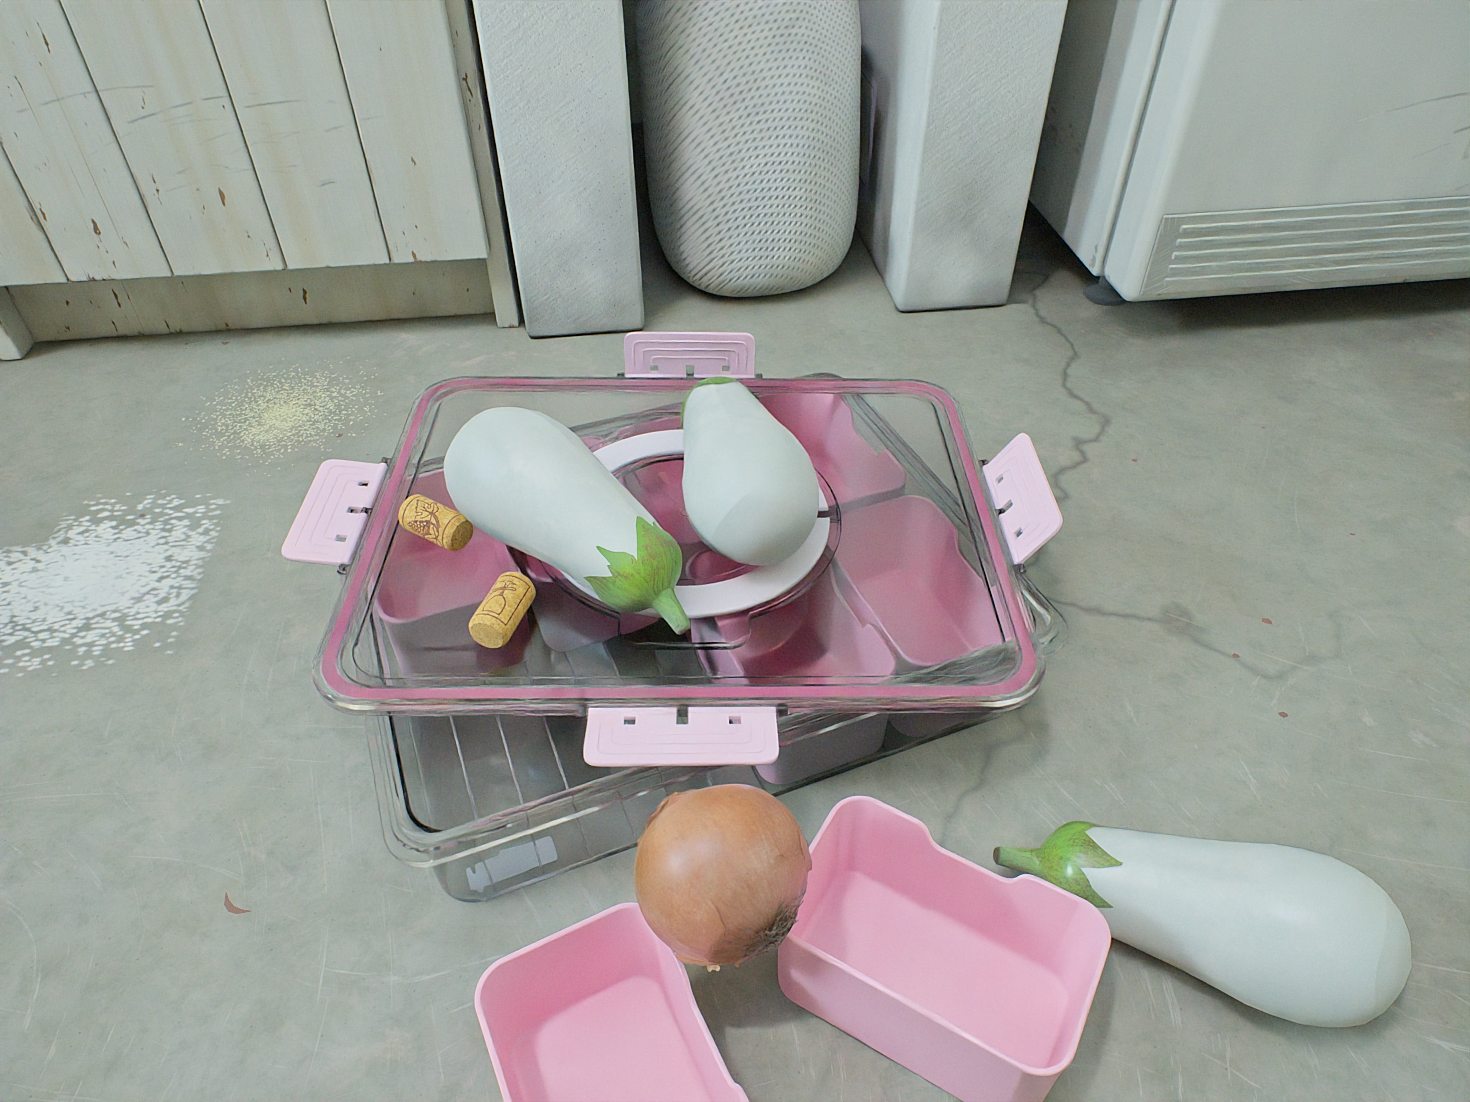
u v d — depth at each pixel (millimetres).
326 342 927
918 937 499
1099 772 575
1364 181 845
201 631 656
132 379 880
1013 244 933
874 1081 451
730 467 528
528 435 535
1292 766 579
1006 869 529
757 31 833
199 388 869
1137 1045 463
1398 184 852
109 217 809
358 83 768
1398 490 768
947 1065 428
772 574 568
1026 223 1121
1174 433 823
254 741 590
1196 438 817
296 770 575
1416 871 530
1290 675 630
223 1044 463
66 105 751
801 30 835
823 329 947
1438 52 779
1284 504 755
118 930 504
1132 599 679
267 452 801
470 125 820
